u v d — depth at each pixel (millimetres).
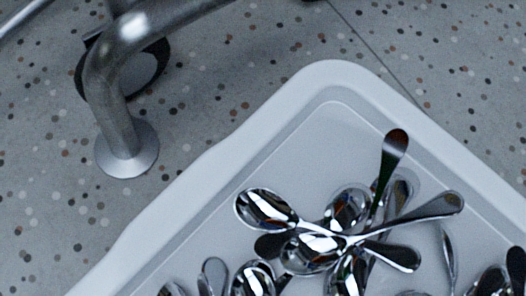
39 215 573
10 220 568
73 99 638
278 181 387
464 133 648
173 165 609
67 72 654
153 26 435
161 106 640
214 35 688
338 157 398
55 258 554
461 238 376
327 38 697
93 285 323
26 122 621
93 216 577
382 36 704
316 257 353
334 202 369
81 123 624
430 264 369
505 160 636
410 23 717
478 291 334
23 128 617
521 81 689
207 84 656
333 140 403
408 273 367
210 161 364
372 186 381
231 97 650
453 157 376
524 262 336
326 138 403
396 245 352
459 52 702
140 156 604
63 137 615
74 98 638
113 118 509
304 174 391
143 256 334
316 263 350
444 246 345
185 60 670
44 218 572
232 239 368
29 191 584
